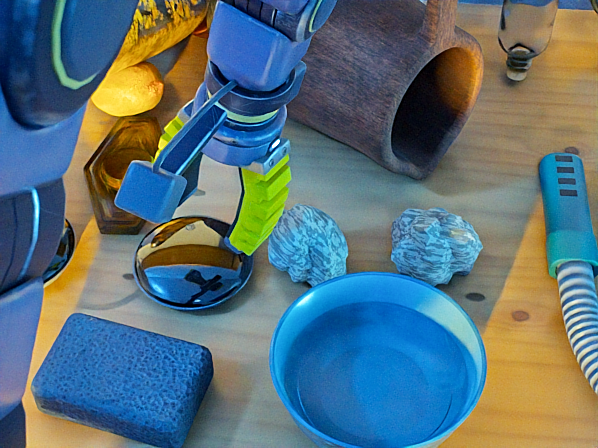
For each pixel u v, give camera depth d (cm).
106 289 71.9
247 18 51.0
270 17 50.3
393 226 72.1
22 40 17.7
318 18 50.3
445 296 64.8
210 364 65.3
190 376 63.7
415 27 70.8
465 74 76.4
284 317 63.8
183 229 72.5
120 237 74.8
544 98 83.7
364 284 66.3
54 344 65.3
